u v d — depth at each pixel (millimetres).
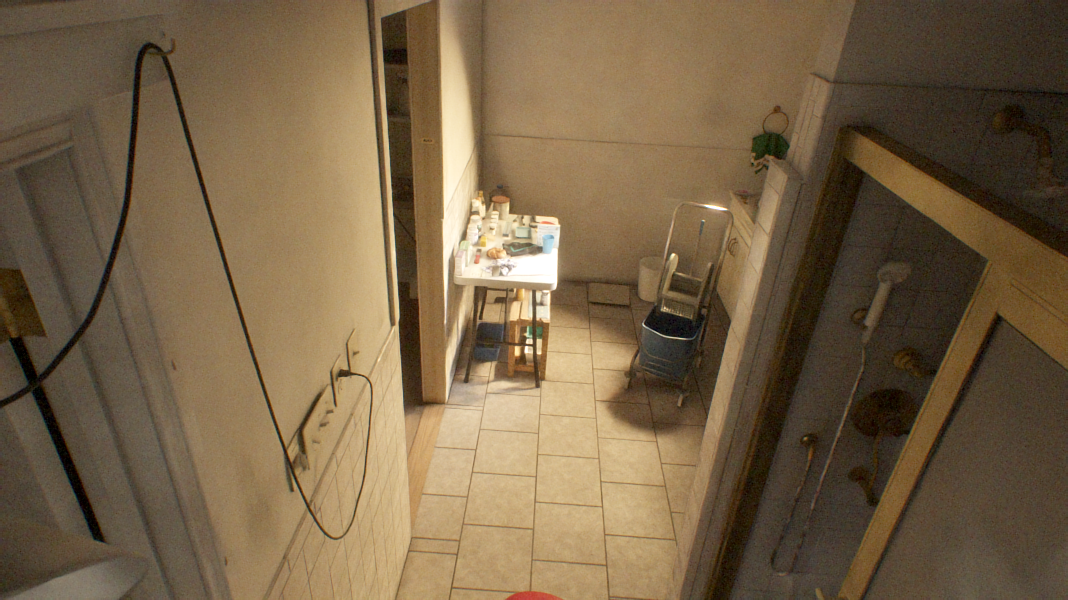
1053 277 814
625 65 4061
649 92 4136
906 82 1371
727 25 3920
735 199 4164
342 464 1610
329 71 1361
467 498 2864
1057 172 1441
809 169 1463
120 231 580
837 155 1432
